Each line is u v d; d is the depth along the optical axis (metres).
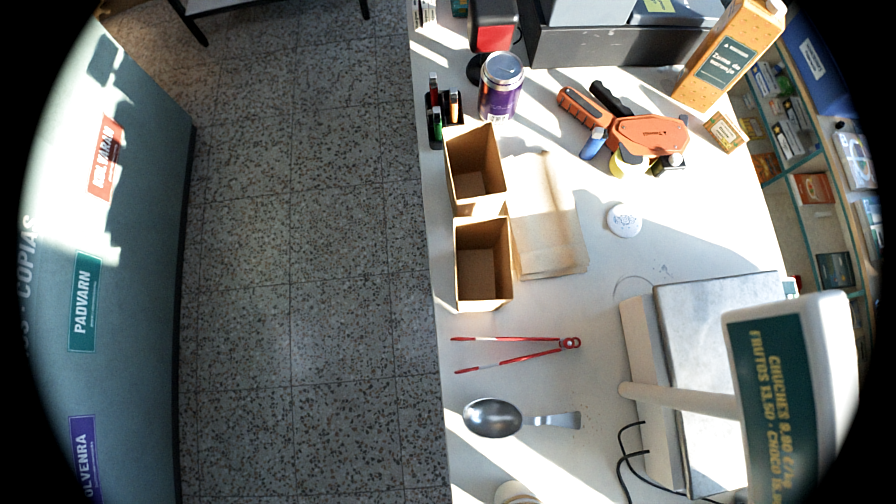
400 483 1.311
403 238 1.536
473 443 0.519
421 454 1.335
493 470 0.510
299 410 1.374
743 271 0.576
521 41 0.687
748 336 0.261
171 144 1.446
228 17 1.852
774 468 0.232
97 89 1.040
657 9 0.560
